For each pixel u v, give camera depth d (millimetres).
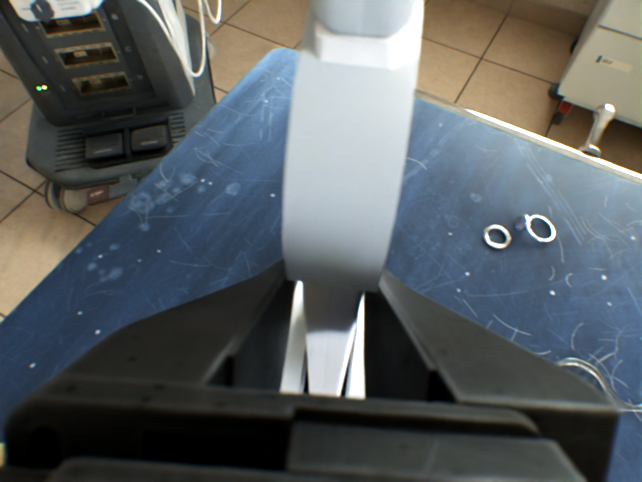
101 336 258
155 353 59
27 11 847
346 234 82
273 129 343
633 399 244
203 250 288
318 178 77
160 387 51
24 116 1384
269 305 86
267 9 1685
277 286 96
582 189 317
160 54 1039
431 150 334
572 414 53
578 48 1279
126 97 1133
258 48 1568
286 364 220
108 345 61
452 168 325
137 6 933
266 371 89
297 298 234
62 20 957
